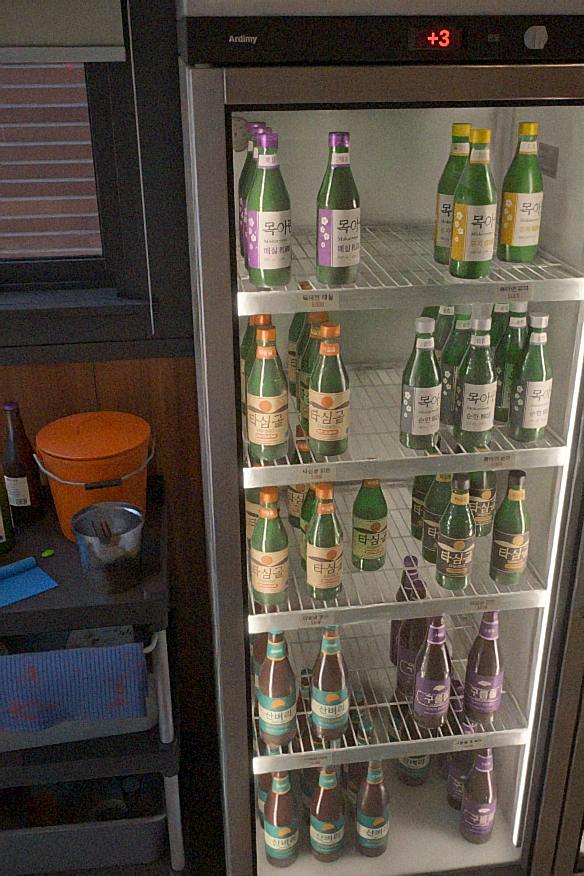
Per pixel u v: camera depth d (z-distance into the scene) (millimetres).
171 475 2011
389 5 1075
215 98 1089
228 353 1229
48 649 2002
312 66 1108
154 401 1930
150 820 1817
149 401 1929
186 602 2159
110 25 1597
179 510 2051
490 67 1120
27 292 1875
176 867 1838
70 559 1707
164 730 1682
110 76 1647
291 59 1089
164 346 1873
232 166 1132
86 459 1654
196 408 1951
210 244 1163
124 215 1755
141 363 1890
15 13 1568
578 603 1502
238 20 1062
